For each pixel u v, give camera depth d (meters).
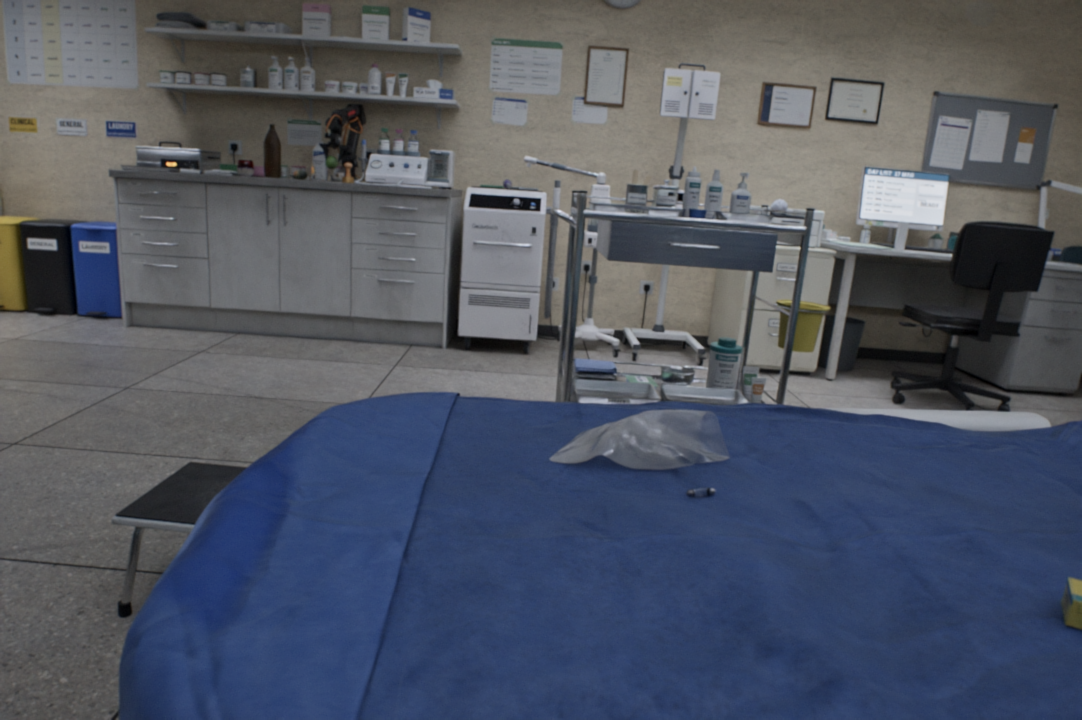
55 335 3.585
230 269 3.785
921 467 0.786
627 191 2.269
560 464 0.733
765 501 0.687
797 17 3.960
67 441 2.241
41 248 3.959
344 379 3.174
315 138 4.141
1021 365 3.754
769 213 3.727
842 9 3.947
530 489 0.669
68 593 1.448
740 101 4.078
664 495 0.676
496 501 0.630
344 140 3.964
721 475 0.730
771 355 3.807
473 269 3.751
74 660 1.251
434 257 3.764
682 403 0.950
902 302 4.238
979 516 0.667
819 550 0.608
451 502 0.618
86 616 1.379
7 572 1.500
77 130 4.131
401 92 3.957
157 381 2.942
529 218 3.682
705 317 4.400
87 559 1.581
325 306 3.834
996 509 0.691
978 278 3.061
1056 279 3.635
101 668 1.238
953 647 0.465
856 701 0.394
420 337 3.941
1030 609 0.509
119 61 4.035
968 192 4.197
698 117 3.785
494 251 3.726
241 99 4.089
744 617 0.476
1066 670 0.431
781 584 0.516
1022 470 0.804
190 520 1.364
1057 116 4.079
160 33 3.842
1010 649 0.459
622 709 0.386
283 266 3.780
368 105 4.096
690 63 4.028
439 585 0.494
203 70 4.049
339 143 3.769
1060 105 4.063
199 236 3.742
